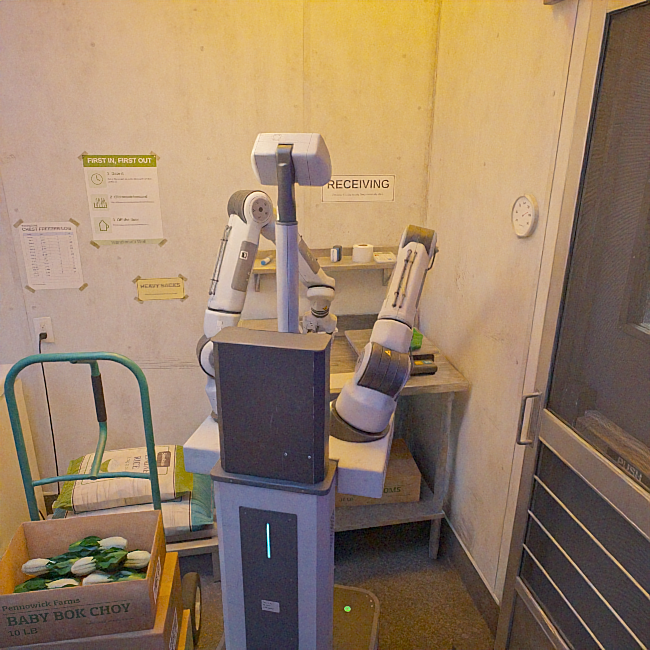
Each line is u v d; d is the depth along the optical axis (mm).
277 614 1352
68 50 2004
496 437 1931
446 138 2204
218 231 2324
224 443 1238
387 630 2052
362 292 2544
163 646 1448
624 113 1342
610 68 1313
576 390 1437
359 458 1315
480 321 2002
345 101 2250
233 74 2136
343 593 1889
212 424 1464
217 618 2098
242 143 2227
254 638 1396
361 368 1348
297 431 1186
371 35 2186
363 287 2537
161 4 2013
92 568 1492
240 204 1405
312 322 1758
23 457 1547
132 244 2274
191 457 1369
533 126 1601
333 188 2357
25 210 2153
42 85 2025
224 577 1359
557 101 1483
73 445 2517
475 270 2018
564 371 1583
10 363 2338
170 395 2528
